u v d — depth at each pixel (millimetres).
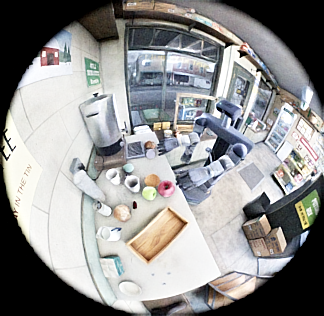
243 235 855
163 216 452
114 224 395
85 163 503
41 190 122
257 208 894
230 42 595
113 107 484
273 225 521
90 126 448
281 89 1437
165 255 303
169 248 333
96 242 285
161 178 639
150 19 353
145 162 730
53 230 100
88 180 346
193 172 391
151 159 755
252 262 418
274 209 611
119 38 486
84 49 256
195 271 224
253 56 715
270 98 2040
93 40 293
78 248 158
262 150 2502
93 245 248
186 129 1622
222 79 1259
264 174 1724
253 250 577
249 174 1737
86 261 138
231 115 489
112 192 533
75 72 290
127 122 1396
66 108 303
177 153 1541
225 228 1012
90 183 358
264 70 880
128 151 799
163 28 540
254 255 506
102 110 421
